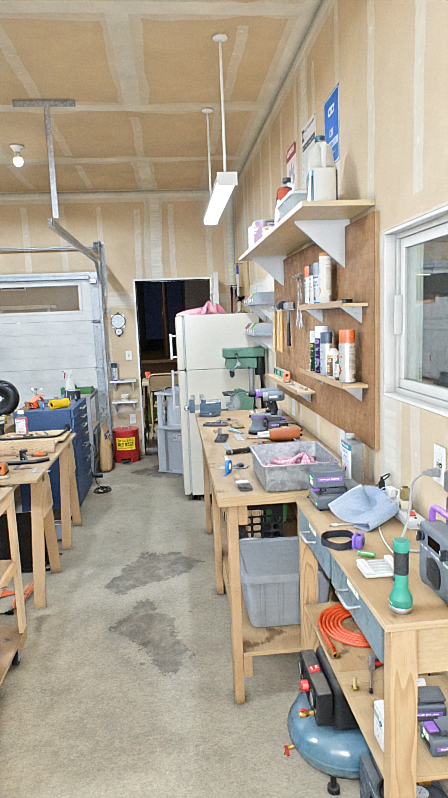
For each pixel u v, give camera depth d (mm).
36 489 3158
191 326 4603
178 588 3271
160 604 3095
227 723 2165
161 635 2789
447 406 1671
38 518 3144
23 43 2848
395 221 1881
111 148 4618
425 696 1497
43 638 2805
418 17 1640
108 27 2727
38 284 6142
